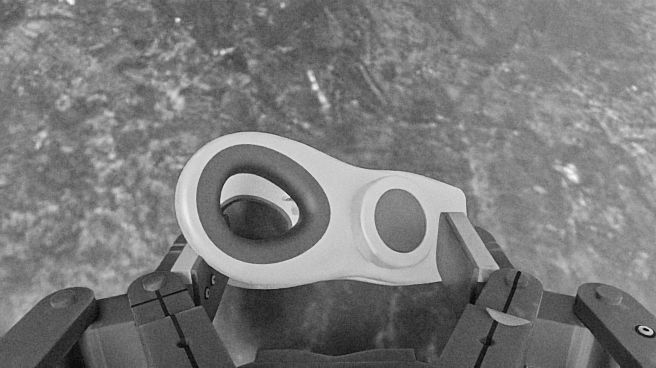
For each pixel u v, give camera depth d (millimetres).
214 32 259
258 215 220
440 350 199
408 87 248
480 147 235
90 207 220
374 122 240
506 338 81
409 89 247
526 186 228
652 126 241
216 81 247
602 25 265
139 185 225
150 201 222
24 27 258
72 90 244
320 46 257
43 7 263
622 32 263
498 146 236
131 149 232
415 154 233
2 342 88
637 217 223
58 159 229
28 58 251
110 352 102
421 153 233
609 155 235
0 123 236
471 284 115
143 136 235
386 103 244
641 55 257
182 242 135
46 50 253
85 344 100
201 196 119
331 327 202
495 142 236
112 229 217
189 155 231
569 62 255
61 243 214
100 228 217
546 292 110
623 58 257
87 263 211
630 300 99
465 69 252
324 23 262
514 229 220
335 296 207
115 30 258
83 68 249
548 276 212
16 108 239
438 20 264
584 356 100
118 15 262
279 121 239
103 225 217
